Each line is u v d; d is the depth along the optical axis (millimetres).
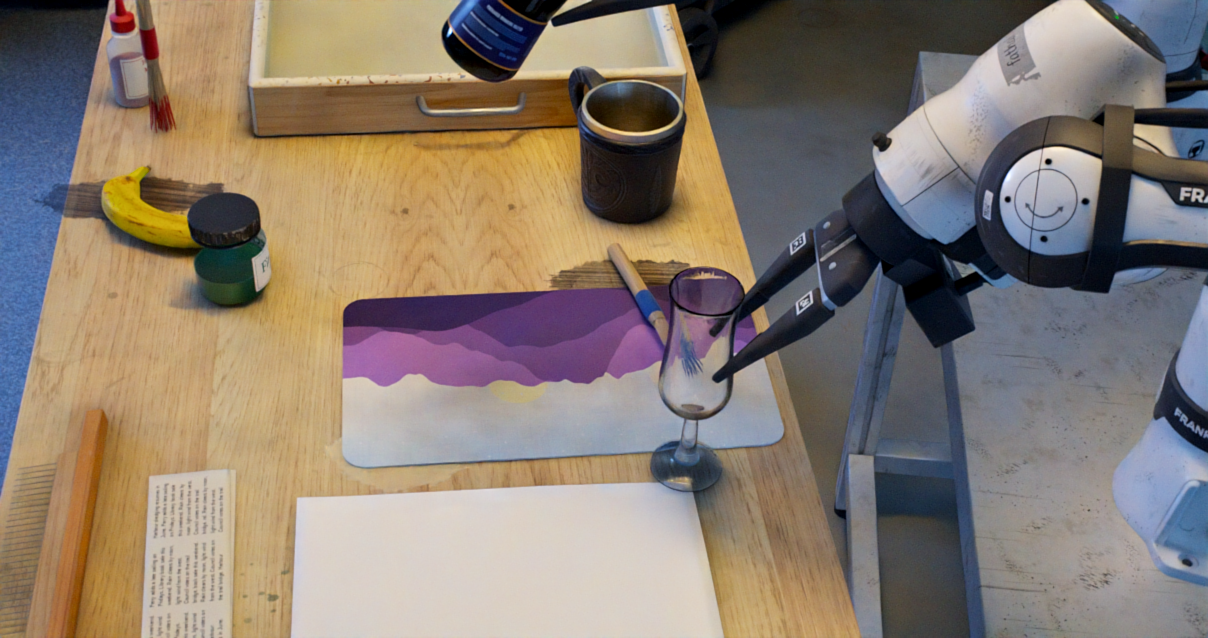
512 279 1439
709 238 1495
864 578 2139
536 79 1581
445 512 1220
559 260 1462
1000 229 943
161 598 1148
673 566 1188
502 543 1198
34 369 1327
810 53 3403
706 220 1516
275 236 1472
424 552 1189
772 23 3491
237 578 1170
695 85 1692
